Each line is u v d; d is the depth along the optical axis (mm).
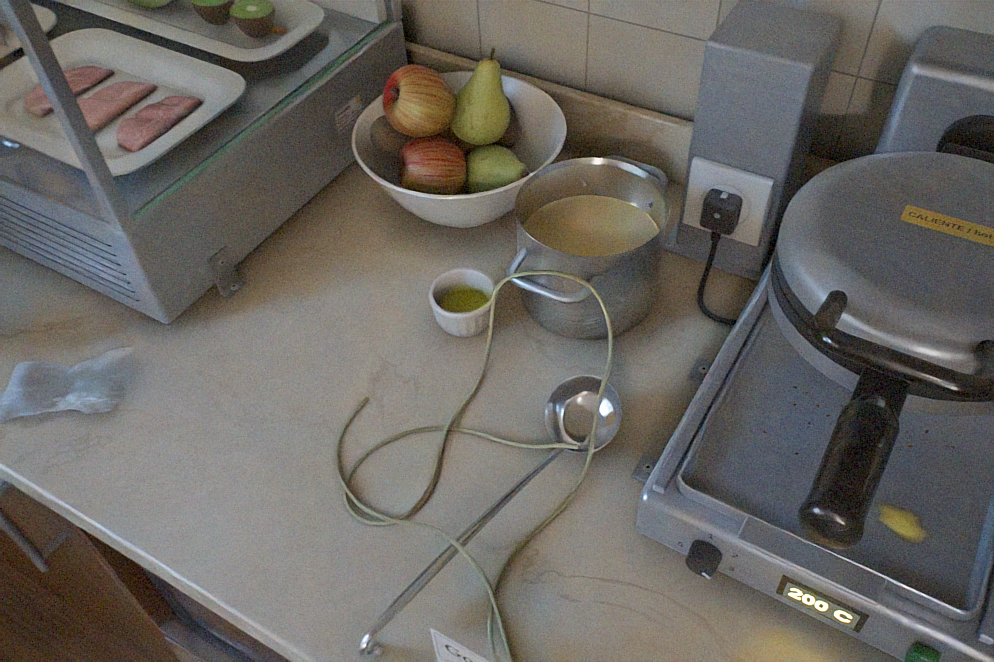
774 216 878
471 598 703
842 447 514
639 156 1049
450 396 843
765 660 660
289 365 879
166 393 861
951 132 711
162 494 783
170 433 828
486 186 961
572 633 680
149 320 930
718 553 666
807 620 680
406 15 1137
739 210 865
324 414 835
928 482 676
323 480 785
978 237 582
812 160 937
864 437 514
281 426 828
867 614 624
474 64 1098
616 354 870
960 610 593
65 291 966
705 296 919
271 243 1006
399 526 750
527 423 817
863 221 599
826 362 597
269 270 975
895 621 612
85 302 953
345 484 772
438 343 890
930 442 701
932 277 561
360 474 787
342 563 729
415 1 1114
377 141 969
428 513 757
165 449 816
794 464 692
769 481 682
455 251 984
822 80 815
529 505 758
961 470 682
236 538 749
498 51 1096
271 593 714
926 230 590
